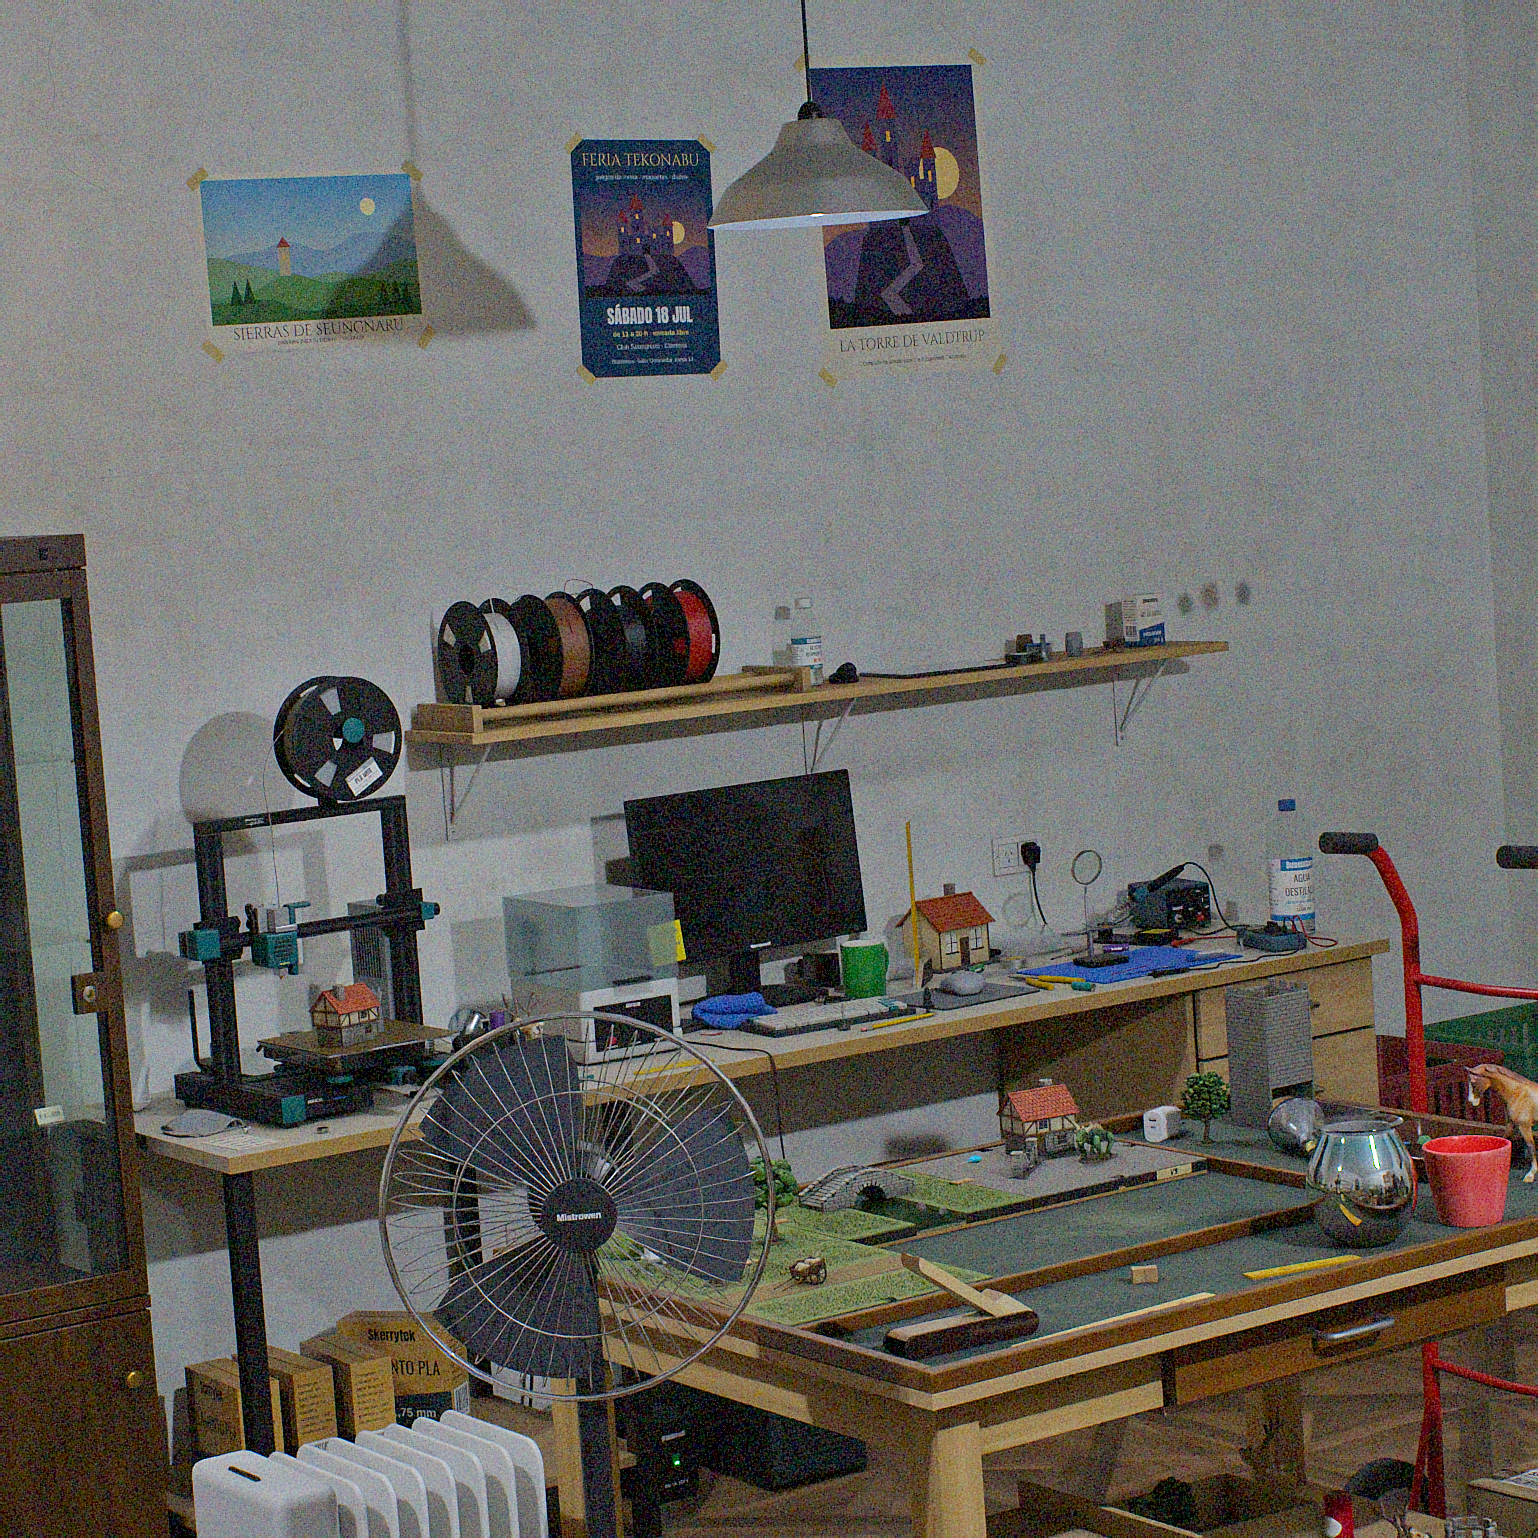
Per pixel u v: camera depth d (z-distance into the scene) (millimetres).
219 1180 6250
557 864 6607
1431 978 5410
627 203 6638
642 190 6655
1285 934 6846
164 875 6172
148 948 6161
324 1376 5935
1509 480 7833
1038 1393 4150
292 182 6259
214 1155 5605
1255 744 7540
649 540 6692
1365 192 7657
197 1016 6216
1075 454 7245
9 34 5963
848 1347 4105
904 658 7027
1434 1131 5053
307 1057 5944
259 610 6254
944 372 7056
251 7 6204
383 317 6365
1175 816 7426
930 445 7044
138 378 6113
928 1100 7098
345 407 6332
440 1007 6481
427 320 6416
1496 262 7795
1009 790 7183
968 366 7085
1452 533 7834
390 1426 4568
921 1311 4315
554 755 6595
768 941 6676
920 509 7036
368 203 6342
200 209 6164
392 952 6107
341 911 6363
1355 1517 5207
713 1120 3906
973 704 7125
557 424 6573
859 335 6938
